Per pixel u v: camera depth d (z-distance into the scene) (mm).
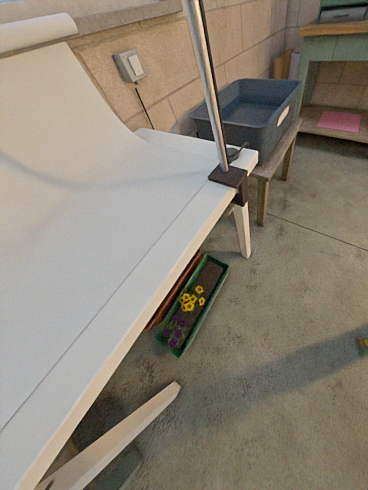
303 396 691
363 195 1263
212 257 986
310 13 1310
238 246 1149
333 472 567
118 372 816
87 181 462
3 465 172
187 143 524
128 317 249
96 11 455
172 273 291
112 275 292
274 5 1162
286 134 956
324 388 697
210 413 695
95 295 274
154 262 298
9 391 209
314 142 1730
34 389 209
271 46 1342
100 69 481
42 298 282
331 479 559
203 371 782
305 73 1179
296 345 797
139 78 549
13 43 314
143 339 890
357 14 933
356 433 612
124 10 453
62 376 214
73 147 461
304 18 1348
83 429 707
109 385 789
